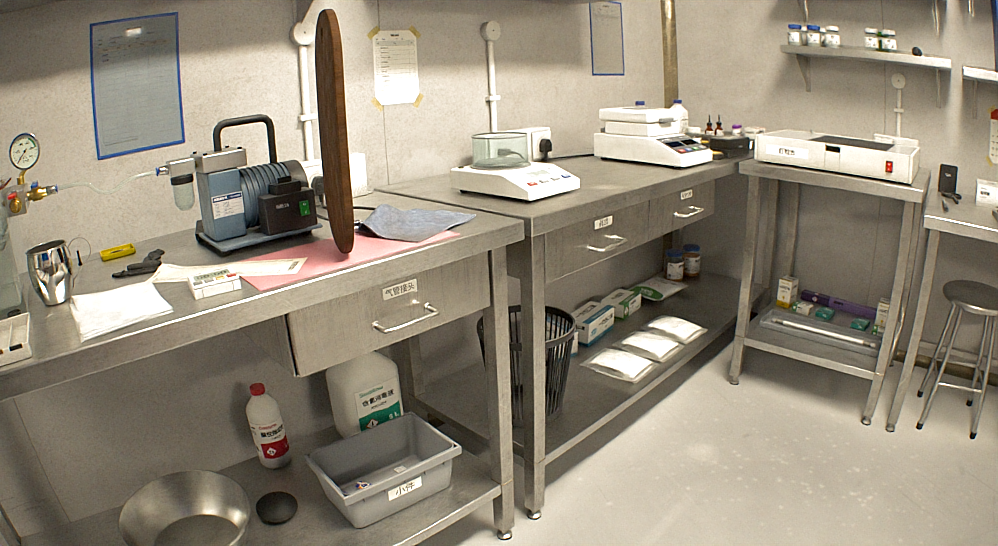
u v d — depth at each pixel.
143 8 1.052
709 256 2.620
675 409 1.870
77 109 0.997
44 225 0.985
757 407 1.811
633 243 1.465
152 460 1.236
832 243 2.137
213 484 1.137
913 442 1.423
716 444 1.645
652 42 2.420
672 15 2.448
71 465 1.069
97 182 1.065
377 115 1.557
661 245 2.741
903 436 1.469
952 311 1.499
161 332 0.677
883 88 1.809
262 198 1.000
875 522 1.147
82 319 0.667
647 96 2.450
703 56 2.395
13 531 0.862
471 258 1.085
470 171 1.355
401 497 1.176
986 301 1.300
